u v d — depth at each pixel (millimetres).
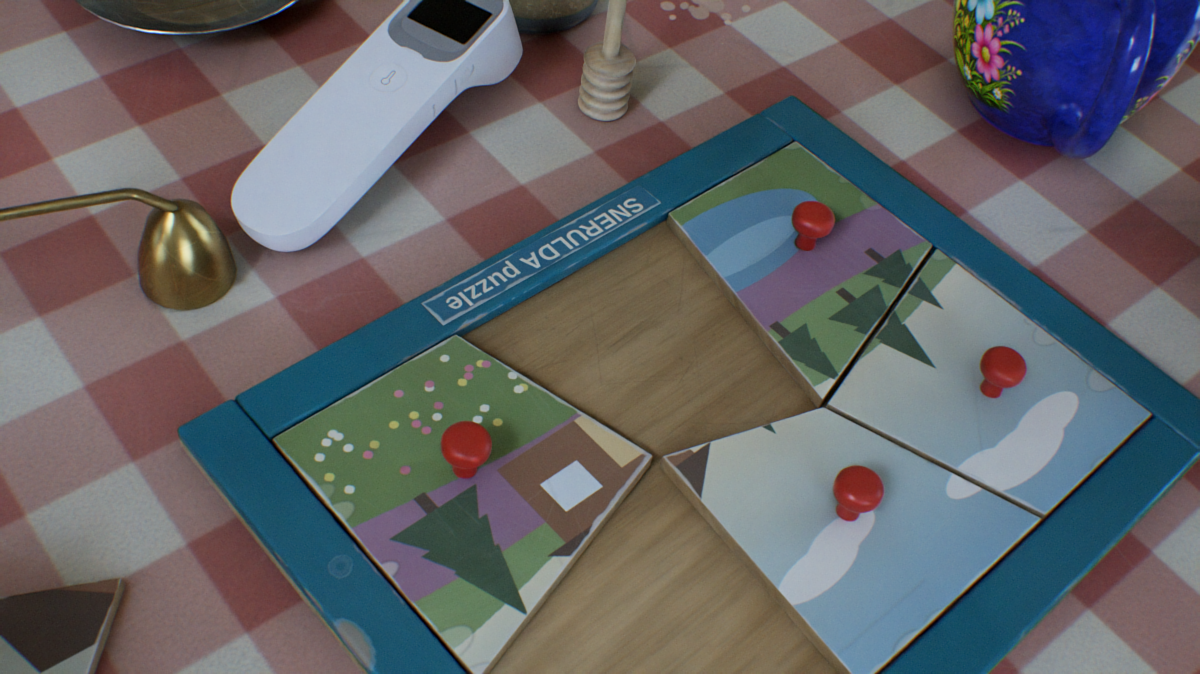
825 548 386
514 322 440
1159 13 468
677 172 489
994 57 506
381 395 406
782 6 586
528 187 490
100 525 376
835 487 385
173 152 482
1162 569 405
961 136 538
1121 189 527
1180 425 433
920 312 455
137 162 477
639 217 471
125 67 511
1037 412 430
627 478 395
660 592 377
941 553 389
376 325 424
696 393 428
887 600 376
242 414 395
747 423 422
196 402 409
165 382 412
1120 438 426
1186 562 408
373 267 455
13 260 439
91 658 342
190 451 390
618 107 515
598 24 562
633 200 476
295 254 455
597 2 565
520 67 537
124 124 489
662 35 562
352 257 457
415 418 402
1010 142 539
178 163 479
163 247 418
